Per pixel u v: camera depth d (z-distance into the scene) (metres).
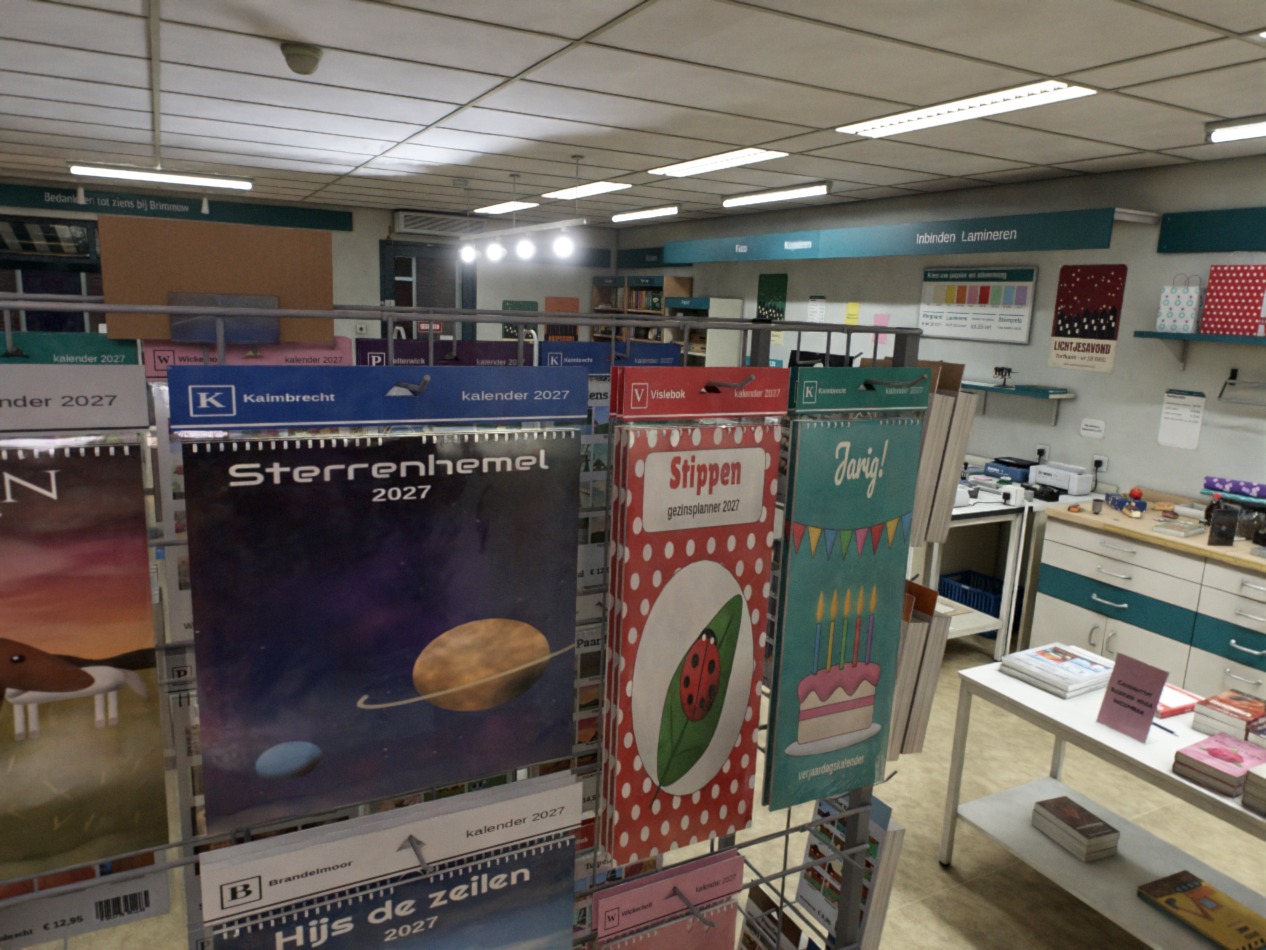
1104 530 4.247
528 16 2.591
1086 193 4.995
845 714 0.961
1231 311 4.159
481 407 0.699
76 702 0.604
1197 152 4.205
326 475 0.652
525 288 9.708
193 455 0.607
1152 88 3.093
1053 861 2.721
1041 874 2.977
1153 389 4.722
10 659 0.580
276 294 0.910
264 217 8.343
